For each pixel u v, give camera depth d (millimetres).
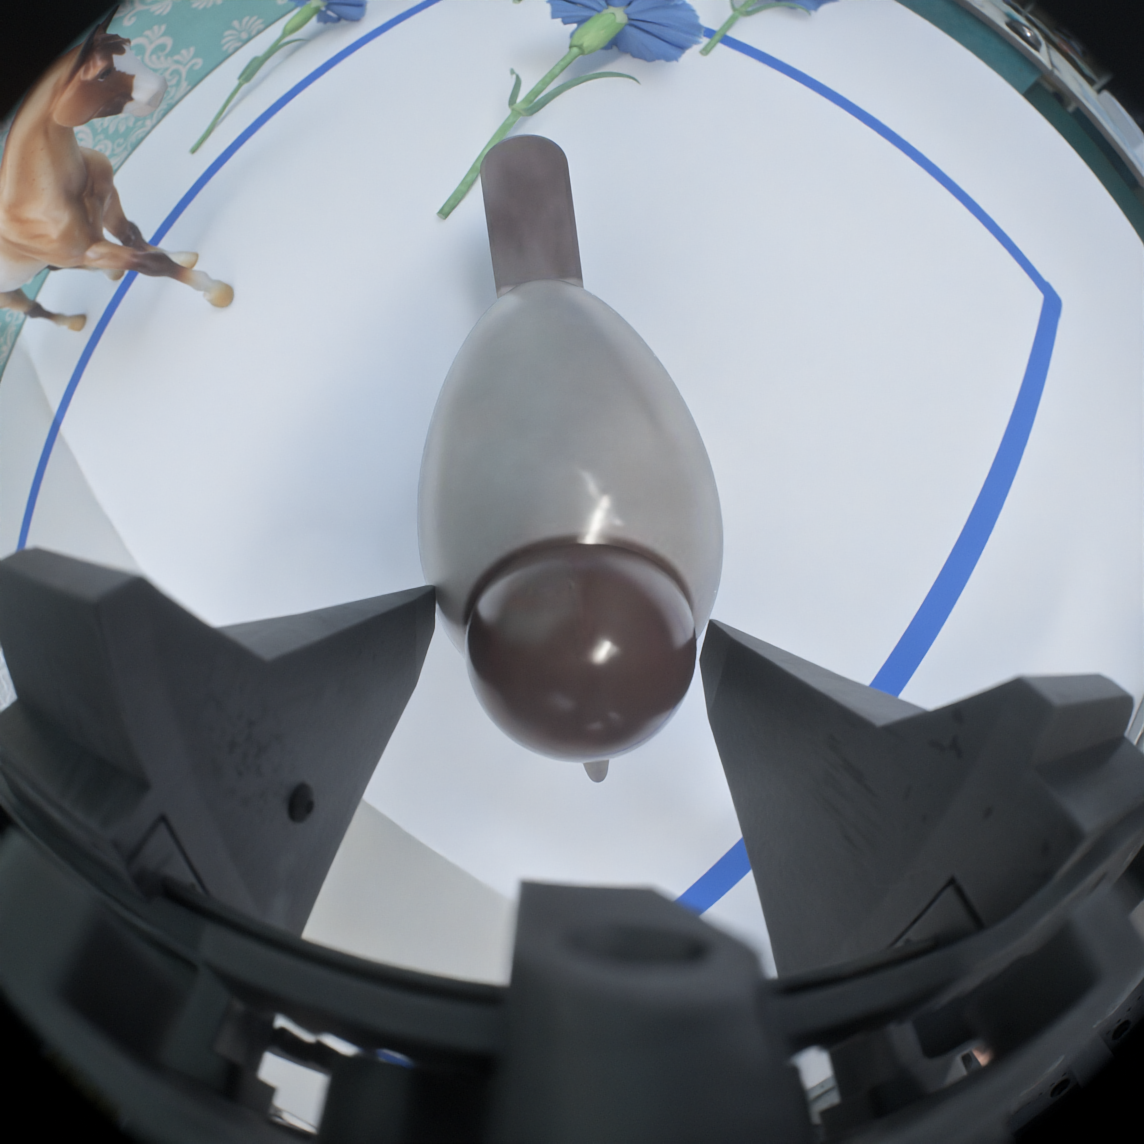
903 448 148
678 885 156
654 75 141
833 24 132
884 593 150
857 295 145
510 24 139
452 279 148
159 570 154
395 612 80
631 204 145
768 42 137
